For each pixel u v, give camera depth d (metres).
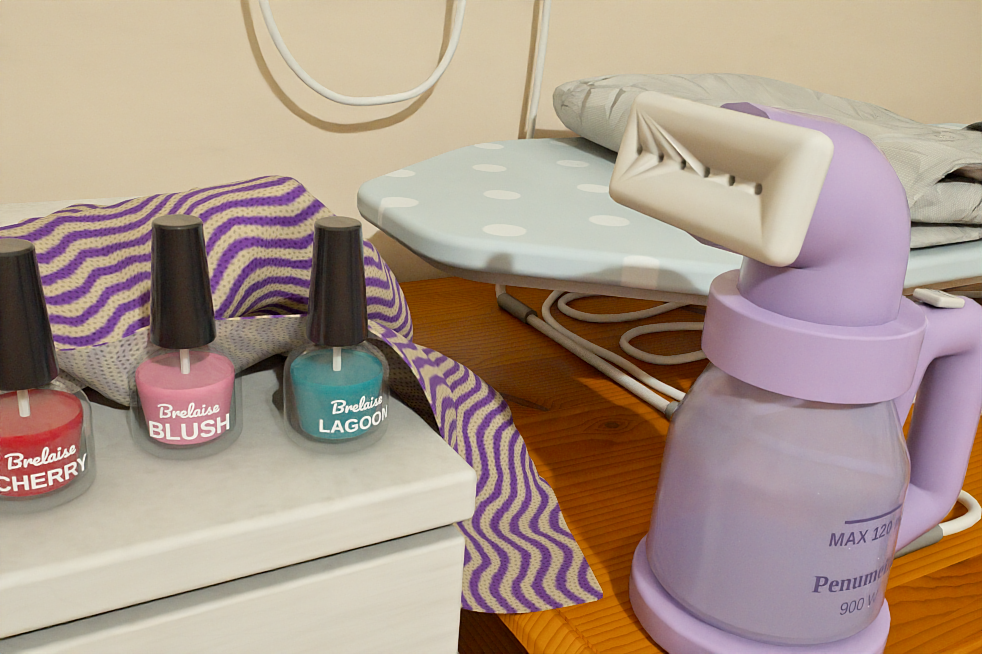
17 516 0.250
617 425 0.498
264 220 0.323
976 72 0.962
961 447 0.371
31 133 0.557
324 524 0.266
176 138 0.599
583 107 0.612
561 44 0.712
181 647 0.257
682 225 0.271
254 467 0.281
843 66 0.866
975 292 0.739
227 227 0.320
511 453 0.421
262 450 0.291
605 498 0.429
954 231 0.466
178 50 0.581
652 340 0.614
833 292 0.286
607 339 0.610
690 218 0.266
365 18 0.631
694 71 0.783
